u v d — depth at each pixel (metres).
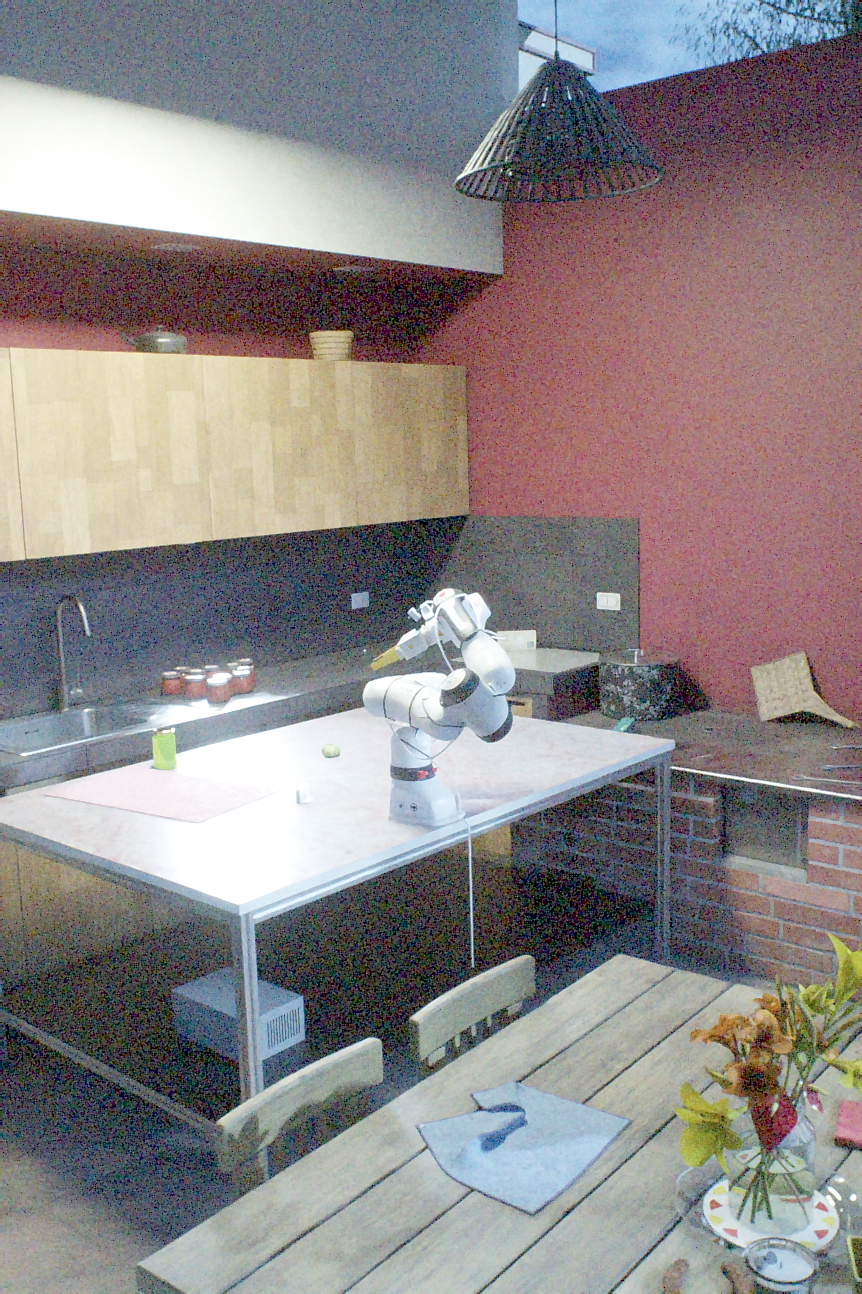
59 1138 3.394
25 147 3.787
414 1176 1.839
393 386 5.447
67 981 3.854
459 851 5.522
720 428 5.032
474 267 5.456
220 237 4.392
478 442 5.840
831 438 4.740
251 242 4.521
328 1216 1.752
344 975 3.840
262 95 4.473
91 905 4.190
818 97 4.585
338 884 3.084
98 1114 3.513
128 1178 3.197
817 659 4.903
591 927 4.156
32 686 4.587
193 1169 3.230
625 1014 2.337
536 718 5.095
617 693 5.057
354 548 5.821
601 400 5.375
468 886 4.577
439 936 4.121
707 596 5.178
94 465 4.326
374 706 3.368
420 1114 2.010
